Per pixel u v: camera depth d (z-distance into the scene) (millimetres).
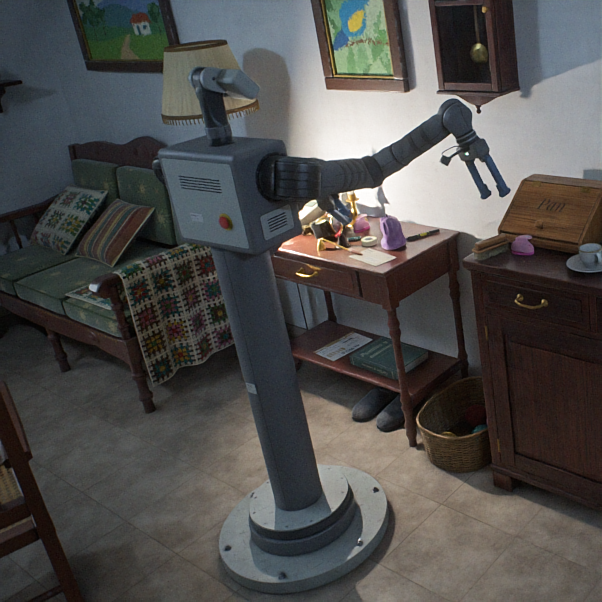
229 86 1920
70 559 2459
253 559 2320
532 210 2339
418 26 2615
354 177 2117
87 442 3078
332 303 3497
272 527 2308
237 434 3033
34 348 3928
